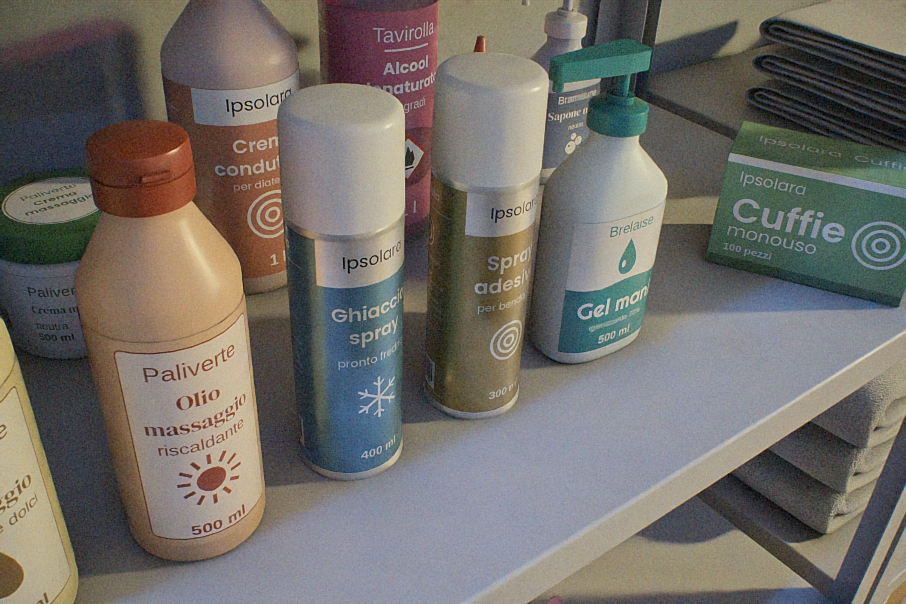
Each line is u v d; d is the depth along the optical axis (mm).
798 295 651
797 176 624
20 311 537
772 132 669
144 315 350
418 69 612
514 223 458
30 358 556
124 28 653
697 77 1026
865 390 951
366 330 430
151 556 434
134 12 652
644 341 597
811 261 651
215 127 549
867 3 956
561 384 556
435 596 421
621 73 483
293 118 379
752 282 663
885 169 623
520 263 477
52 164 668
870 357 598
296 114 381
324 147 376
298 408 475
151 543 426
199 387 375
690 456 507
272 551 439
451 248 468
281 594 419
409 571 433
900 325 624
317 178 384
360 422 461
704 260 687
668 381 562
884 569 926
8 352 336
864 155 641
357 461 475
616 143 507
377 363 445
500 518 463
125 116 685
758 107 957
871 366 607
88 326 363
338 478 481
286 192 400
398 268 428
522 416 530
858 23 906
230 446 404
